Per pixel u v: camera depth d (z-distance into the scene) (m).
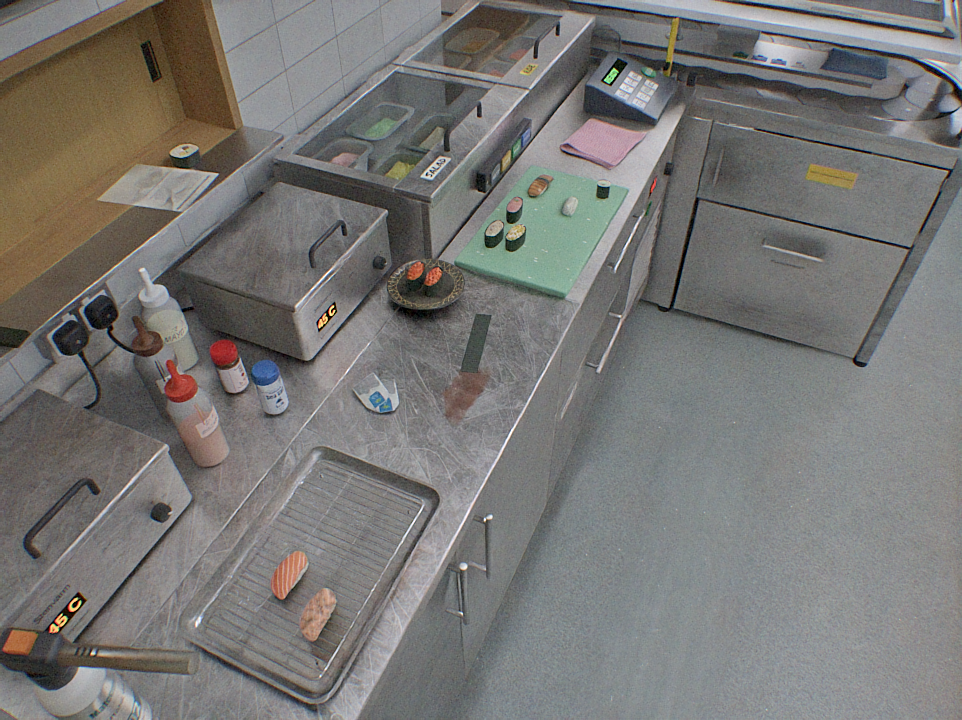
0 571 0.820
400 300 1.336
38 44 0.990
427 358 1.250
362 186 1.392
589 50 2.021
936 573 1.851
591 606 1.812
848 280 2.186
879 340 2.281
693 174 2.174
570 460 2.131
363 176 1.391
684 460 2.124
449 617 1.242
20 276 1.104
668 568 1.881
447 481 1.070
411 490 1.054
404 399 1.185
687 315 2.568
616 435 2.194
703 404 2.275
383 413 1.164
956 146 1.809
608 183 1.550
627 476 2.088
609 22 2.355
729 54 2.169
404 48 1.922
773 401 2.279
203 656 0.889
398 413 1.164
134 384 1.217
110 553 0.910
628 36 2.271
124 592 0.950
